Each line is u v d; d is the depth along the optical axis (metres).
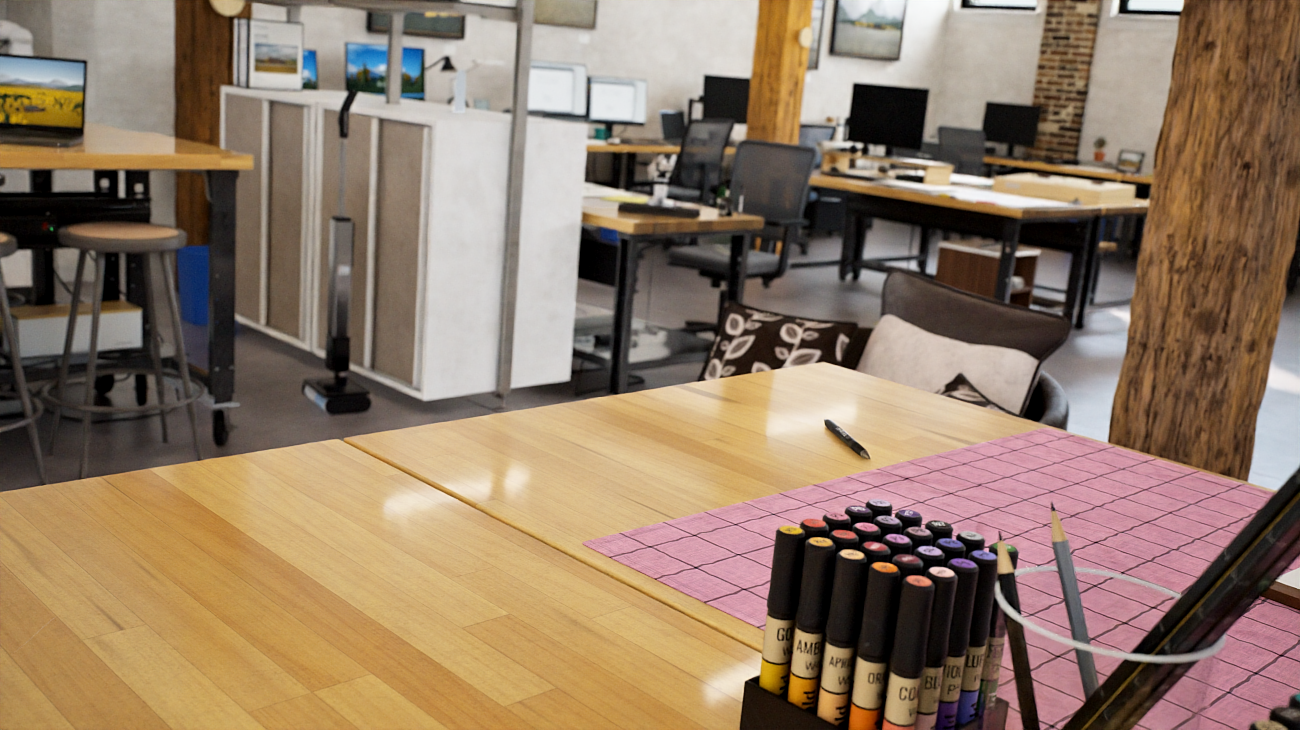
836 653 0.683
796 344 3.370
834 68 11.899
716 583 0.986
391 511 1.081
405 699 0.774
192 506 1.054
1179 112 2.813
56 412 3.971
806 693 0.704
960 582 0.673
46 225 4.228
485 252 4.742
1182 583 1.066
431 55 8.877
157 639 0.823
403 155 4.686
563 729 0.755
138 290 4.551
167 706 0.743
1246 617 1.008
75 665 0.781
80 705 0.736
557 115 9.282
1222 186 2.759
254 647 0.823
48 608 0.852
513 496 1.142
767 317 3.496
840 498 1.210
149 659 0.796
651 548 1.045
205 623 0.850
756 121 9.260
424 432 1.308
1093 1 11.732
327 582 0.930
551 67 9.184
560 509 1.120
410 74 8.417
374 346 4.960
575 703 0.787
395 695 0.778
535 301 4.961
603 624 0.900
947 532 0.730
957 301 3.250
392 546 1.006
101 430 4.303
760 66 9.180
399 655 0.829
